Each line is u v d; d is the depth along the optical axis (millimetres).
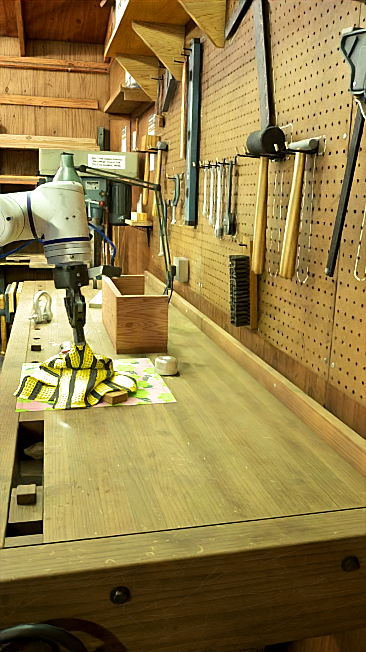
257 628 710
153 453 926
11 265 4723
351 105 940
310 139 1034
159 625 674
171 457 914
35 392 1160
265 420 1076
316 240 1077
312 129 1080
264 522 737
